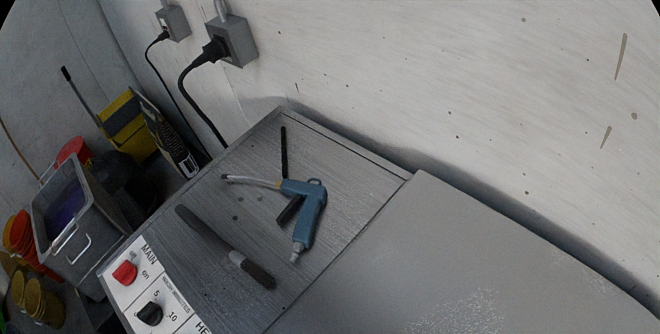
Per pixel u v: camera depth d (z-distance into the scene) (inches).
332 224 22.03
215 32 27.47
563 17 10.18
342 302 17.02
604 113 11.37
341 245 21.02
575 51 10.78
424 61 17.67
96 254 32.25
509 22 12.39
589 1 8.61
